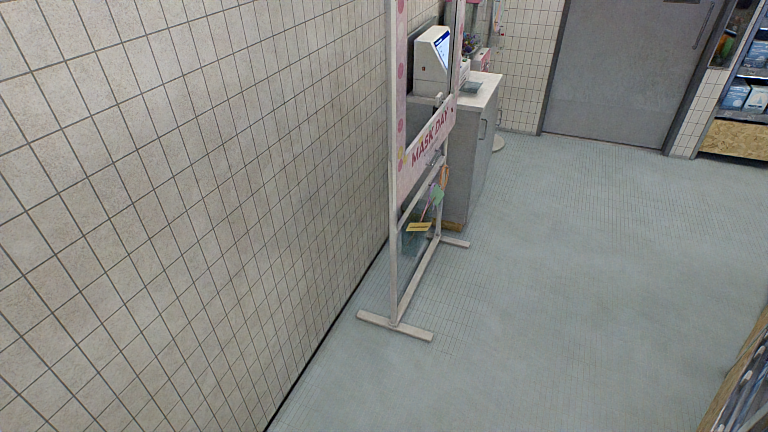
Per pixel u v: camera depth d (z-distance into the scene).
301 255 1.728
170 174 1.025
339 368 2.020
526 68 3.585
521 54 3.537
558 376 1.965
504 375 1.974
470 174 2.509
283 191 1.499
